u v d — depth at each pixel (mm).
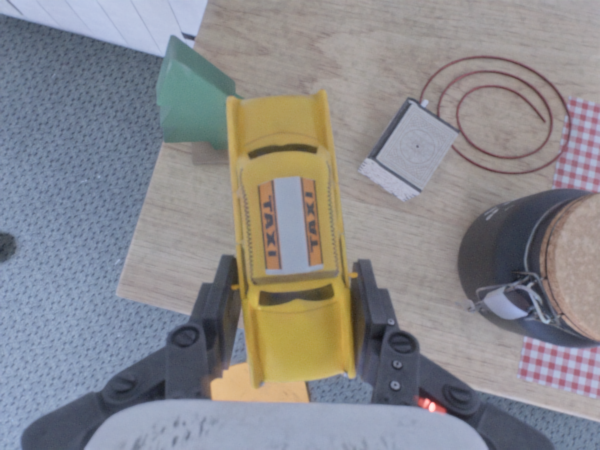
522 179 351
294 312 145
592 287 216
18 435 1000
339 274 138
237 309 163
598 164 355
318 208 136
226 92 227
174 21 886
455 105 356
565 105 359
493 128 355
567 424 1064
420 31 363
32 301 1038
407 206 344
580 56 367
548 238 228
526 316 239
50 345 1028
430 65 359
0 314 1031
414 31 363
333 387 1047
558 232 221
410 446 87
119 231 1068
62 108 1099
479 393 1063
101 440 87
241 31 355
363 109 352
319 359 147
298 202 125
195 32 910
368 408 96
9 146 1081
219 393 1021
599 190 352
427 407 124
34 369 1019
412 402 105
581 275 217
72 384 1019
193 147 333
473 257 296
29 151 1082
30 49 1114
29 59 1111
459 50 362
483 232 292
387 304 147
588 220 221
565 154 355
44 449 99
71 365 1024
